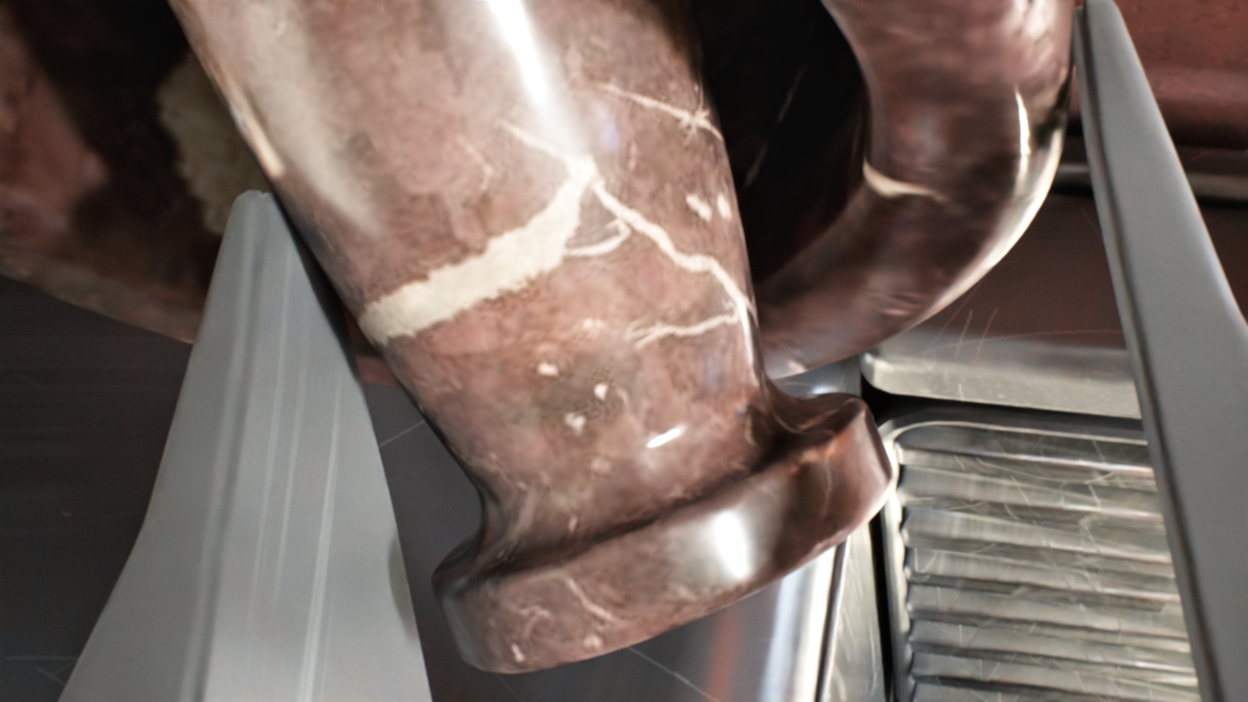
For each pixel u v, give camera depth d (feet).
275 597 0.606
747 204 0.695
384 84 0.600
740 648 1.099
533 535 0.633
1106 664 1.429
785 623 1.115
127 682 0.574
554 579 0.614
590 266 0.613
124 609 0.585
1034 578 1.347
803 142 0.681
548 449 0.627
